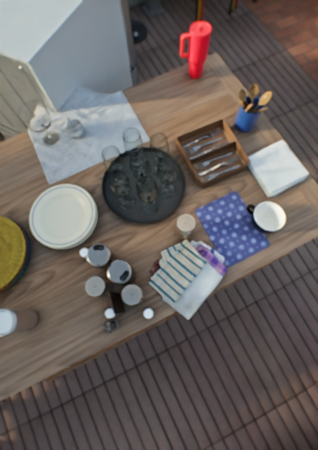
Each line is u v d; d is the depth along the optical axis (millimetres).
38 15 978
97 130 1126
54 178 1066
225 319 1597
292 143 1935
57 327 901
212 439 1417
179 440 1421
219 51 2218
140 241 980
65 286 940
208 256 920
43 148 1109
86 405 1485
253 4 2380
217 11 2363
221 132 1100
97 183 1054
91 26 1103
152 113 1144
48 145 1113
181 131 1112
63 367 863
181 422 1446
